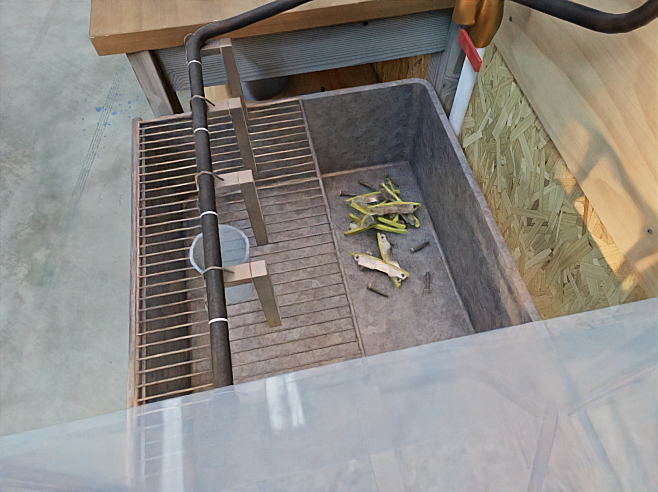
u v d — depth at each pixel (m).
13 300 1.497
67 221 1.648
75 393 1.346
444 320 0.817
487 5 0.678
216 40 0.657
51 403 1.333
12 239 1.612
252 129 0.838
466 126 1.026
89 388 1.353
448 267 0.868
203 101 0.577
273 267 0.874
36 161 1.789
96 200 1.693
